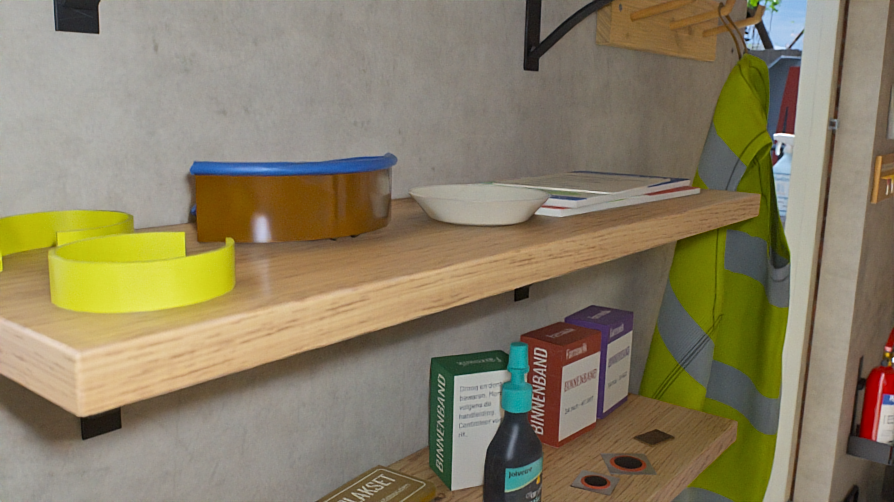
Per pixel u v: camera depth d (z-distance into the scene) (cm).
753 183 93.2
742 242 95.5
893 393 235.9
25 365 26.0
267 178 40.1
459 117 69.1
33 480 43.5
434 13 64.7
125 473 48.0
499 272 41.0
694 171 113.8
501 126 74.3
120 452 47.5
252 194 40.0
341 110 58.0
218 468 53.5
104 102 43.8
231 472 54.5
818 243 224.9
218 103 49.7
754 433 96.6
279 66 53.0
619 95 92.2
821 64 213.7
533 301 83.2
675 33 97.8
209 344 27.4
